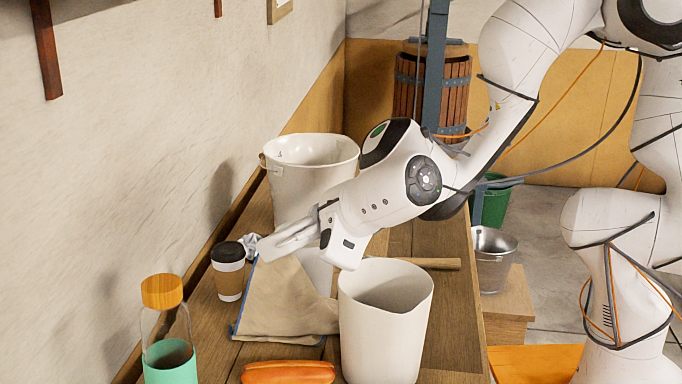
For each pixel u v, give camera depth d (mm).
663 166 884
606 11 874
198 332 1117
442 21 2768
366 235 928
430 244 1433
